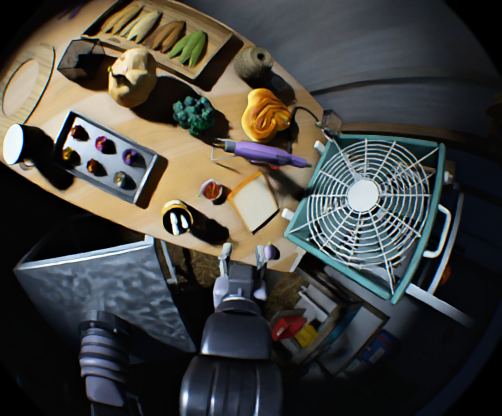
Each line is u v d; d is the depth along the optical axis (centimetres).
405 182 42.6
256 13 28.0
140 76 22.2
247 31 36.6
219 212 46.9
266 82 41.8
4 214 42.8
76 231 83.3
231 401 5.6
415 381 47.4
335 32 24.9
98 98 25.4
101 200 32.4
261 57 32.3
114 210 34.5
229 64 36.1
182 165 39.3
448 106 18.5
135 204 36.6
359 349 121.6
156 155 34.4
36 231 64.9
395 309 114.6
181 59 30.0
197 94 35.6
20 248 55.7
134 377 83.0
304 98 48.6
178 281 128.2
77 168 27.4
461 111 15.3
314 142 55.1
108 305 38.0
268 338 10.8
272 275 173.0
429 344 62.9
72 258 31.7
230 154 43.8
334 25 22.8
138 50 19.4
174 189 40.0
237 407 5.3
